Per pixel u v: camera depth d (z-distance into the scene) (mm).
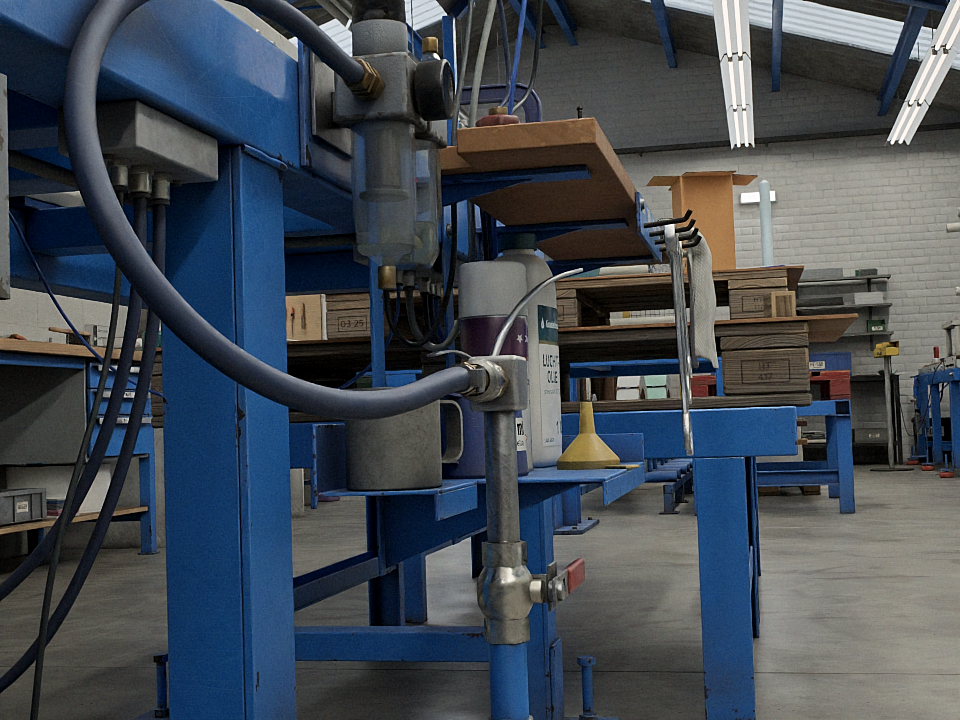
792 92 12429
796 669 2599
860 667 2597
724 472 2114
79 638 3297
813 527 5697
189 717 844
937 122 12134
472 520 1096
